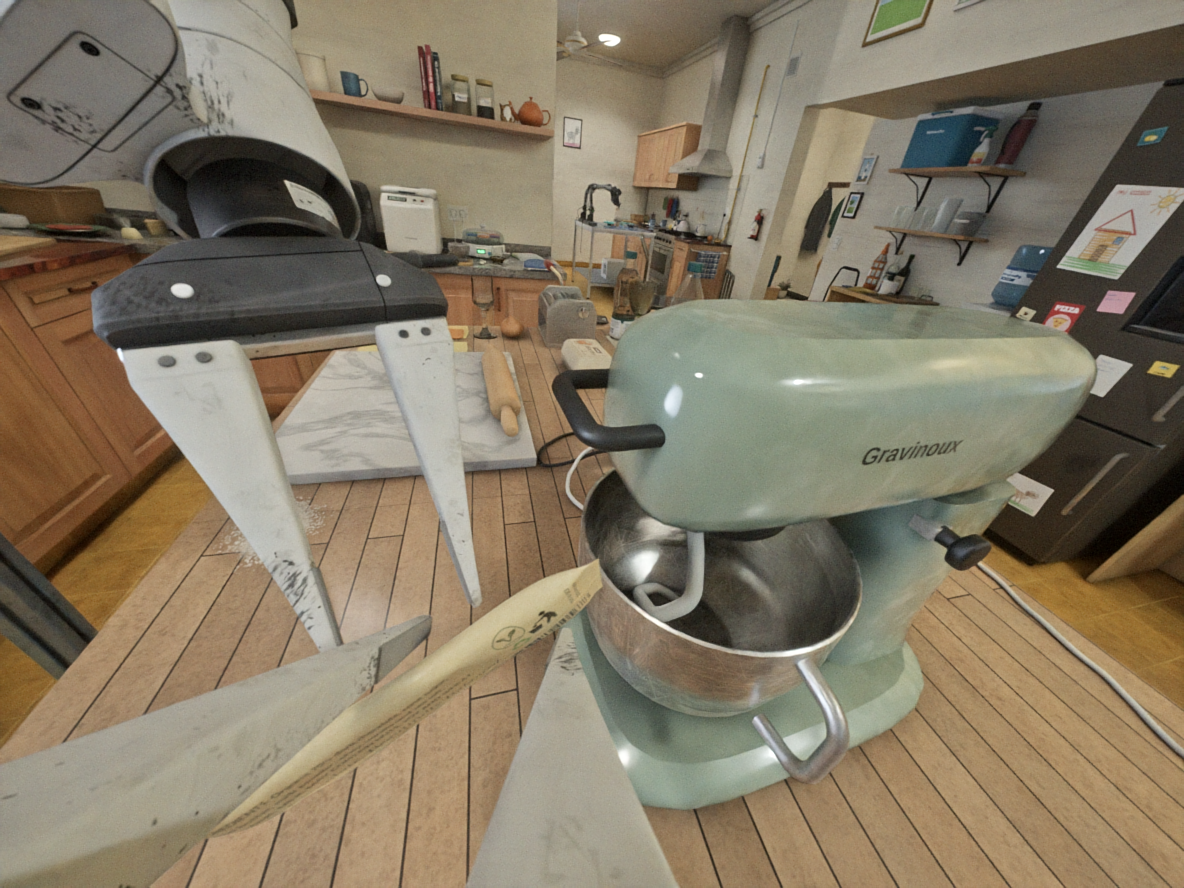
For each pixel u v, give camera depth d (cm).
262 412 16.0
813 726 33.8
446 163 232.4
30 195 177.9
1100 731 39.9
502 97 223.1
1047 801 34.4
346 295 17.3
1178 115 145.0
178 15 16.0
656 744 31.5
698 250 515.5
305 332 17.4
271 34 18.4
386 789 30.5
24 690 110.5
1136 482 165.9
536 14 209.3
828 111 624.8
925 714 39.4
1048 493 182.7
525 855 5.7
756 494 20.0
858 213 347.2
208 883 25.9
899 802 33.2
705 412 17.7
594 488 33.3
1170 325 153.6
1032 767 36.5
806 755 32.6
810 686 22.6
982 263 264.2
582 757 8.1
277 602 42.3
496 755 33.0
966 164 259.1
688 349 18.5
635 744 31.3
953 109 250.9
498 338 120.0
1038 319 182.7
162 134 14.7
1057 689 43.2
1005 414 23.1
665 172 618.6
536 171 245.2
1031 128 229.6
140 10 11.9
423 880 26.9
